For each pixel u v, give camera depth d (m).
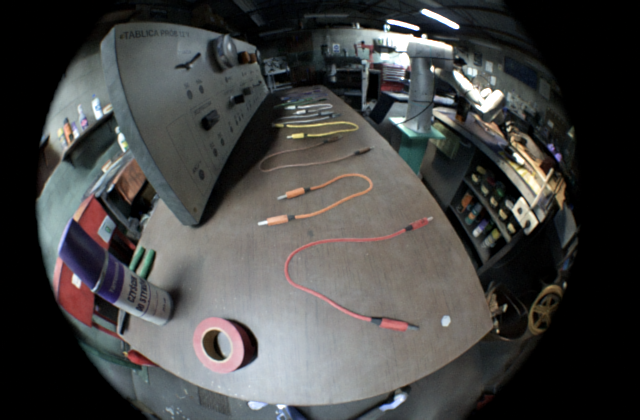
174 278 0.162
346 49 2.952
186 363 0.083
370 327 0.117
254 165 0.326
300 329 0.124
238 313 0.136
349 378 0.083
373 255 0.170
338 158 0.308
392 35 2.601
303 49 2.934
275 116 0.545
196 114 0.221
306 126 0.436
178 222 0.236
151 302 0.102
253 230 0.212
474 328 0.076
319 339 0.115
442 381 0.292
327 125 0.429
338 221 0.209
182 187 0.186
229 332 0.107
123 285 0.074
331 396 0.071
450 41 3.024
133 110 0.093
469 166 0.778
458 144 0.811
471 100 0.512
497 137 0.663
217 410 0.271
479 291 0.102
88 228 0.305
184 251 0.194
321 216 0.217
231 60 0.284
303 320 0.130
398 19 3.790
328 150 0.332
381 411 0.246
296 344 0.113
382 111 2.188
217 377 0.080
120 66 0.052
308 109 0.559
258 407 0.311
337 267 0.166
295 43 2.812
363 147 0.329
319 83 3.577
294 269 0.170
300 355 0.105
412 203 0.212
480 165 0.779
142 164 0.133
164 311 0.115
